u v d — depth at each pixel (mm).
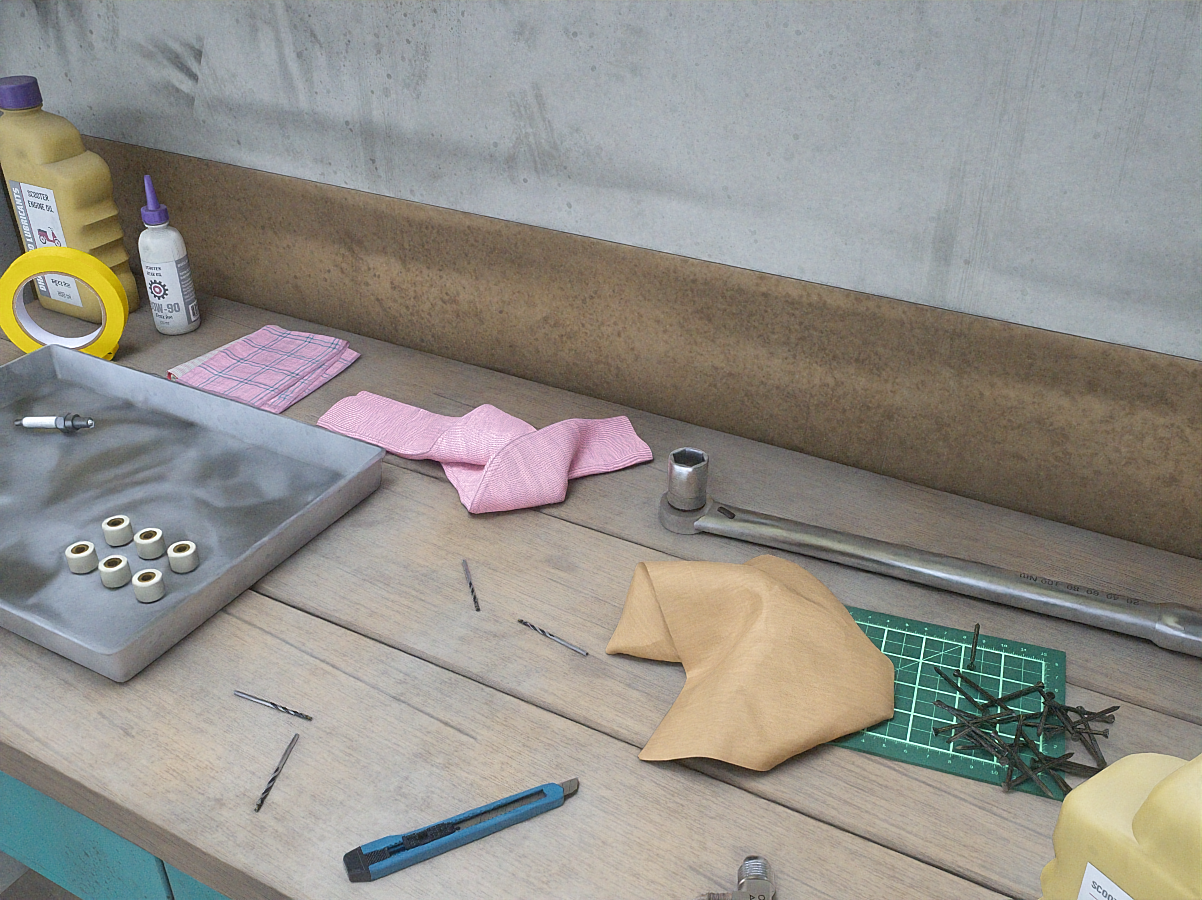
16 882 1396
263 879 611
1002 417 887
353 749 687
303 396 1057
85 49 1193
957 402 899
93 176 1129
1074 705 719
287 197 1151
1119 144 757
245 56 1091
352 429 994
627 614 753
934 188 830
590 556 851
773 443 1002
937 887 604
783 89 850
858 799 655
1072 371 843
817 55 826
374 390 1071
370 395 1040
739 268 938
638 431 1007
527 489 887
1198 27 705
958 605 803
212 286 1270
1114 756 683
